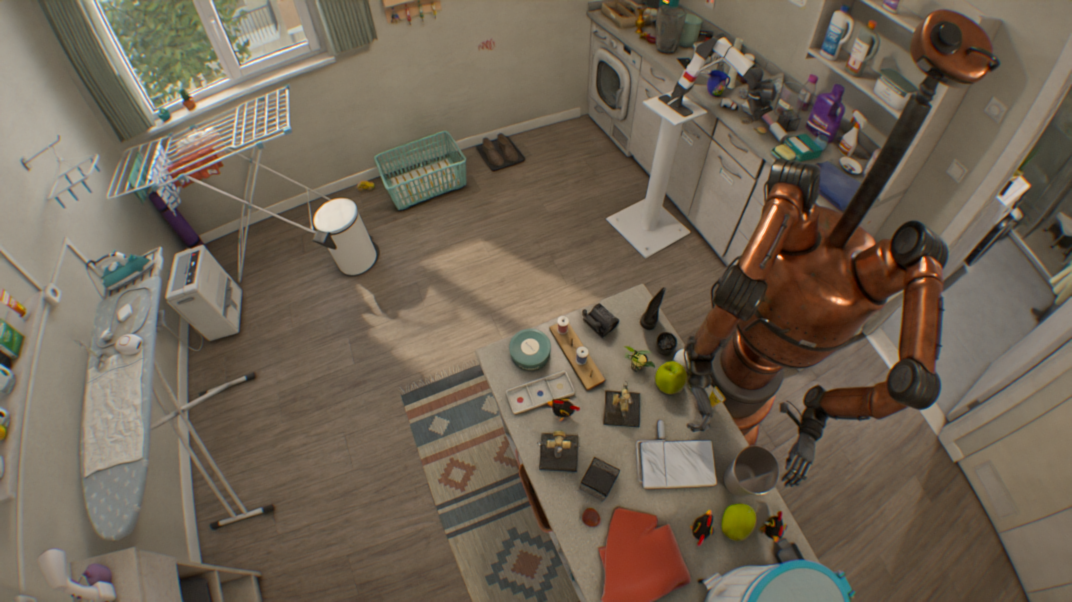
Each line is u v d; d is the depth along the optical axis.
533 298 2.623
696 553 1.047
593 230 2.903
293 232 3.017
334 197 3.198
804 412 1.045
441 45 2.720
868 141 1.935
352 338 2.511
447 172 3.220
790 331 1.094
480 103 3.191
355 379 2.364
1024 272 2.578
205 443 2.144
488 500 1.990
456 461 2.099
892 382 0.790
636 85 2.801
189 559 1.707
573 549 1.076
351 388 2.334
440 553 1.857
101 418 1.277
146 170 2.183
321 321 2.583
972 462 1.752
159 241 2.517
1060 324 1.366
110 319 1.537
